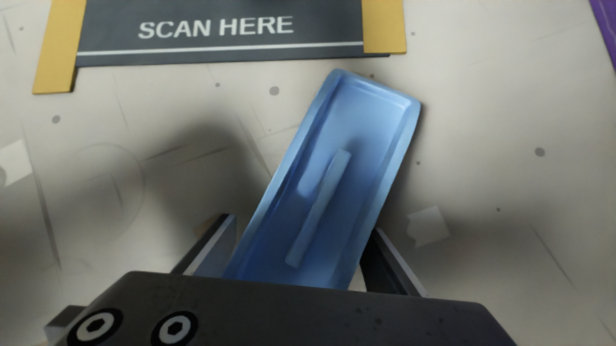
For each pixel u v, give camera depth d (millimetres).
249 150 148
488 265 127
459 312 56
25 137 158
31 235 144
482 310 57
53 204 147
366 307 55
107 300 51
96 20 172
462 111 146
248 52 160
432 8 162
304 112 151
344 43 157
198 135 152
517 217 131
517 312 122
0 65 171
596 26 152
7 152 156
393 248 102
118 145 153
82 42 169
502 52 152
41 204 148
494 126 143
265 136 149
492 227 131
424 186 138
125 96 160
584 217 130
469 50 154
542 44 152
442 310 56
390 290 83
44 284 138
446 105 147
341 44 157
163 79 161
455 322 53
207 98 157
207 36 164
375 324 51
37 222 145
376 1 162
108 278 136
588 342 118
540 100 144
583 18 154
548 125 141
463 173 138
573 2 157
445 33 157
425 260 129
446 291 126
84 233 142
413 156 141
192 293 54
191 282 57
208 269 88
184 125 153
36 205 148
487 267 127
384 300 57
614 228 128
